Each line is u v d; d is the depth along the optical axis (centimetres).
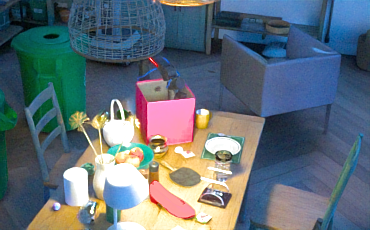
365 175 463.1
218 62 638.0
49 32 491.3
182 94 337.4
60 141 489.9
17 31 650.6
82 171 295.6
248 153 342.5
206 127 365.1
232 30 688.5
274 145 496.5
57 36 515.0
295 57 512.0
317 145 498.9
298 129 520.8
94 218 281.1
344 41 664.6
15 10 682.7
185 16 641.8
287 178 455.8
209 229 274.1
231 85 509.0
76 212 290.9
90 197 301.6
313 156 484.0
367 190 446.0
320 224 264.0
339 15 653.1
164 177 319.0
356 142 332.4
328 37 657.4
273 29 631.7
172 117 339.7
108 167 292.0
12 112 406.8
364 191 444.8
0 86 571.4
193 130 362.6
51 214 288.9
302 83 475.9
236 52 491.8
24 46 469.1
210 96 569.0
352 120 538.2
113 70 611.3
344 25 656.7
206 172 324.5
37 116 492.3
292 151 489.4
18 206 414.8
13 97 553.0
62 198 300.1
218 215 292.8
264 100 468.2
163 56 646.5
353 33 658.2
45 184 361.8
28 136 494.9
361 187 449.1
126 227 279.9
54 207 289.8
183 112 340.1
